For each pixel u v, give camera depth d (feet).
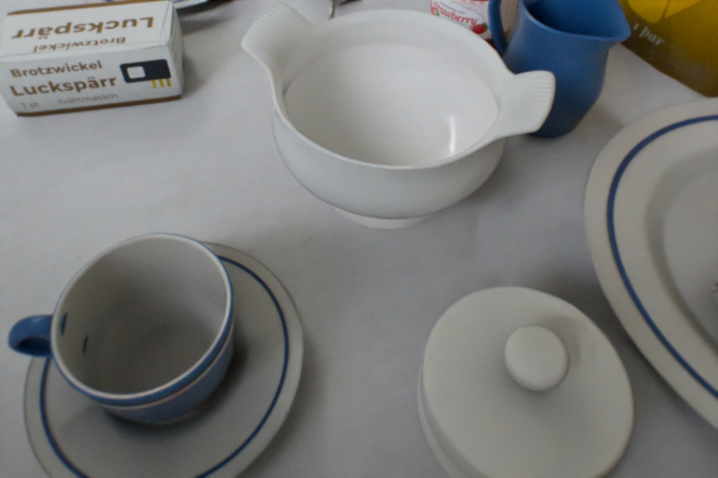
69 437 0.881
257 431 0.879
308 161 1.030
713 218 1.180
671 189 1.213
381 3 1.730
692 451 0.907
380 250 1.157
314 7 1.720
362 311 1.070
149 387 0.946
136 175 1.294
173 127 1.393
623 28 1.158
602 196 1.159
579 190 1.252
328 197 1.044
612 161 1.219
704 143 1.269
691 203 1.206
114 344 0.965
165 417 0.849
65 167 1.312
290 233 1.186
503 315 0.864
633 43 1.549
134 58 1.345
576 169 1.292
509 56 1.285
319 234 1.184
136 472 0.849
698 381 0.913
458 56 1.253
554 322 0.856
